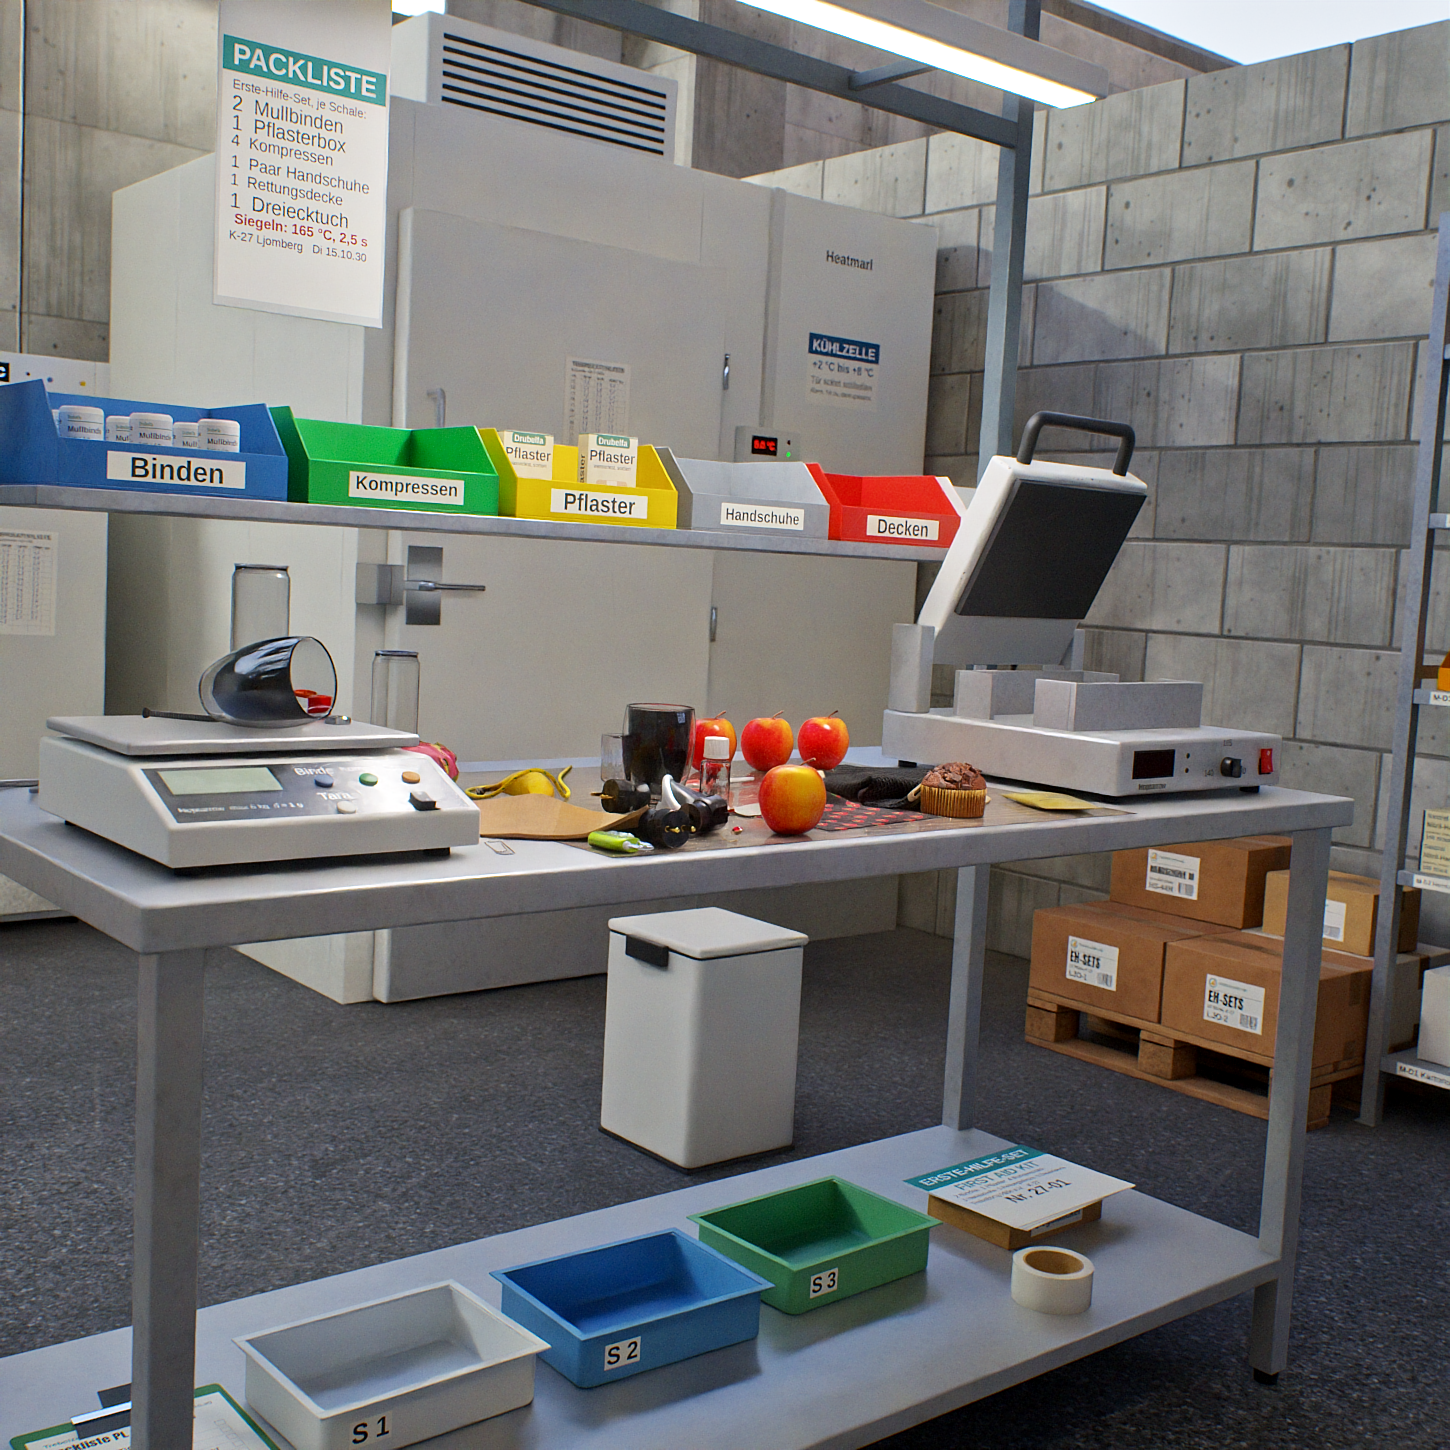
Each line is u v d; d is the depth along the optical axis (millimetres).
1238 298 4575
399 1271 2247
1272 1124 2456
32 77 5295
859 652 5318
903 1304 2227
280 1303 2134
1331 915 3939
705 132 6427
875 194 5648
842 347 5137
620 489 2115
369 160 2067
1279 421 4484
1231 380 4596
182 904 1313
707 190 4750
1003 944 5268
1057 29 8227
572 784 2112
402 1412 1796
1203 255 4658
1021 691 2541
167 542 5141
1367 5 10172
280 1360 1916
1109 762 2192
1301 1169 2459
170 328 5092
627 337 4529
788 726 2342
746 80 6526
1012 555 2442
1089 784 2218
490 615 4347
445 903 1464
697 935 3278
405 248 4113
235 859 1421
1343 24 10032
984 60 2229
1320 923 2422
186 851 1393
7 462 1805
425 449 2132
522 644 4418
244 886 1385
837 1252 2213
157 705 5229
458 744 4326
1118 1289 2310
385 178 2084
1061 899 5086
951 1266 2358
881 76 2493
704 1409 1922
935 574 5465
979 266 5295
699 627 4791
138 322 5296
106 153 5462
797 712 5176
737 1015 3240
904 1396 1977
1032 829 1959
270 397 4552
